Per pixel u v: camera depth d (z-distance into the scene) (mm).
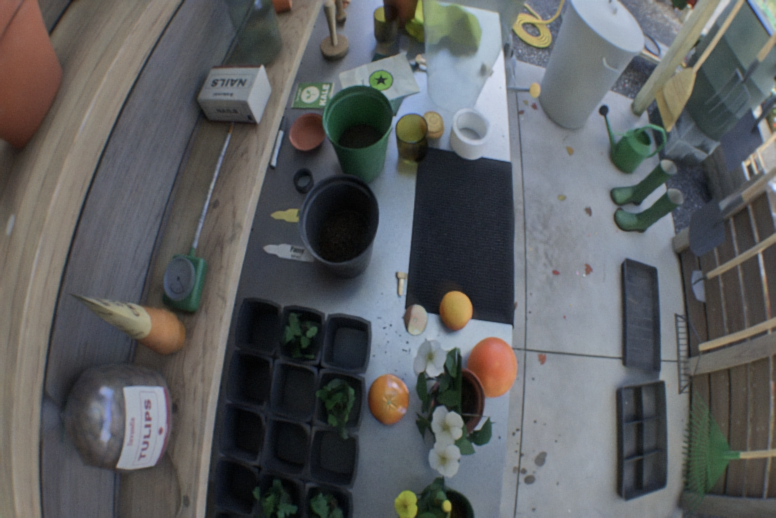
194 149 451
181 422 341
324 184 594
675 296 1621
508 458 1387
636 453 1369
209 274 395
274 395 572
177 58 374
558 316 1580
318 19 914
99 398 227
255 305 624
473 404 551
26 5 68
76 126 115
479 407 542
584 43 1400
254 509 497
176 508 309
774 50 735
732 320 1174
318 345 639
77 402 208
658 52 2018
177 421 341
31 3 73
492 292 674
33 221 100
